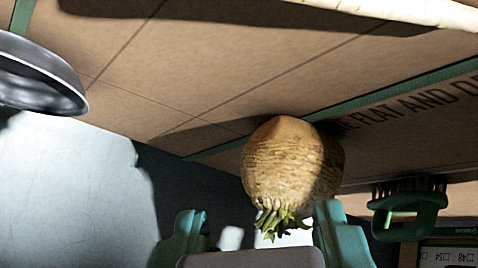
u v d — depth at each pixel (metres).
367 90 0.515
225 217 1.040
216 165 0.943
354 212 1.053
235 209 1.053
